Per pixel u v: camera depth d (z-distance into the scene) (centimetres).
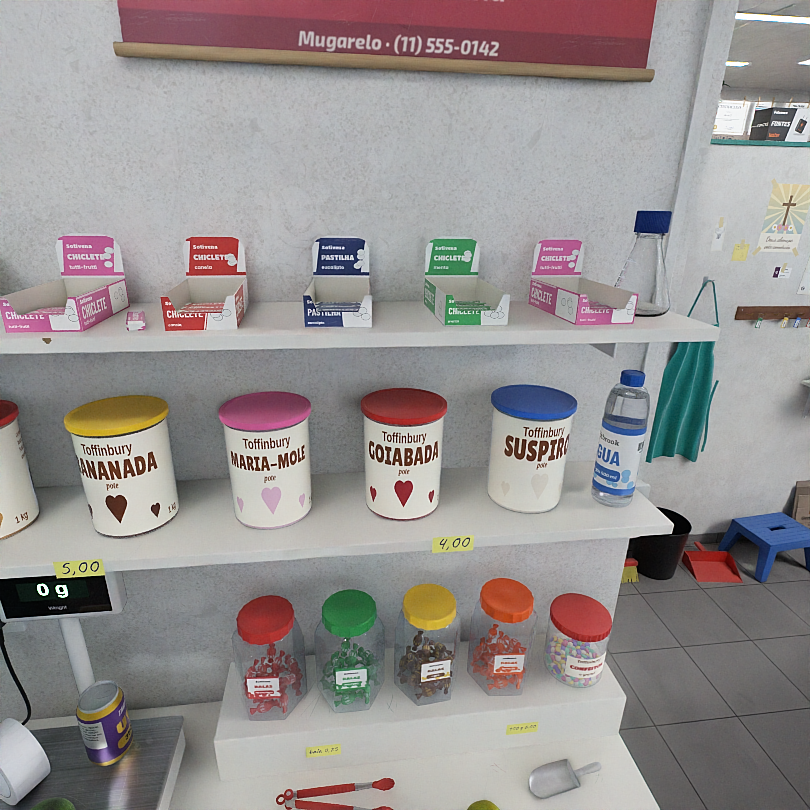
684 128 78.6
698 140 78.6
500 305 65.9
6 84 66.3
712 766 184.6
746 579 277.6
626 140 78.2
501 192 78.6
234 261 74.6
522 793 89.8
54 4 64.1
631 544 299.3
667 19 73.2
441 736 93.7
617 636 239.5
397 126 73.6
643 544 273.6
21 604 80.5
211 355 81.8
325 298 78.1
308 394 86.0
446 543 74.5
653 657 228.7
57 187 71.0
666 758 187.0
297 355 83.5
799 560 293.3
